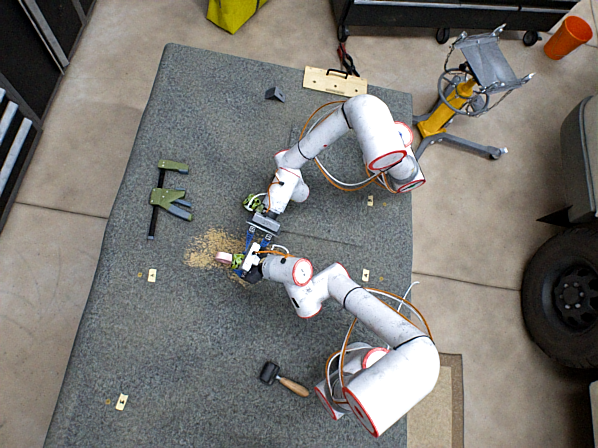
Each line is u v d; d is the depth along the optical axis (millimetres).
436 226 2530
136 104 2448
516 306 2443
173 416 1239
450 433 2121
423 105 2837
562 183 2827
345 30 2774
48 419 1833
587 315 2048
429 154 2705
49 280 2033
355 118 1111
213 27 2743
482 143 2817
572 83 3189
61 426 1177
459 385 2215
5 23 1774
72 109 2364
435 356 825
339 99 1750
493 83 1926
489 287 2454
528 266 2426
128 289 1340
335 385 1078
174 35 2666
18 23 1862
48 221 2128
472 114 2224
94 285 1335
